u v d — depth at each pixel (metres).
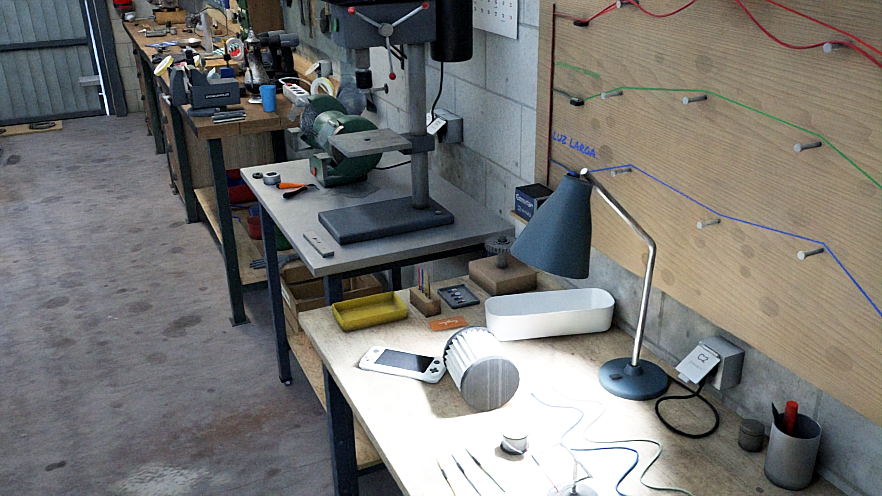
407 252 2.070
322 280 3.443
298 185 2.502
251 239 3.806
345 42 1.949
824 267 1.228
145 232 4.432
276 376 3.066
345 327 1.807
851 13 1.104
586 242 1.355
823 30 1.150
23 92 6.595
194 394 2.965
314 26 3.394
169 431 2.761
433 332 1.808
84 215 4.691
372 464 2.325
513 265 2.012
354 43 1.954
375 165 2.444
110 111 6.880
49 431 2.775
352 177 2.543
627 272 1.747
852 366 1.216
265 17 3.978
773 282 1.329
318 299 3.094
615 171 1.611
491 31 2.089
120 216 4.666
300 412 2.848
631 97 1.580
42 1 6.416
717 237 1.432
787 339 1.325
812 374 1.291
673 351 1.651
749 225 1.354
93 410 2.884
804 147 1.177
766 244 1.327
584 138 1.759
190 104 3.380
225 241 3.290
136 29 5.541
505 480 1.346
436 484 1.340
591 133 1.730
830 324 1.238
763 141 1.291
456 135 2.378
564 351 1.722
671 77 1.463
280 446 2.673
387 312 1.837
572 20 1.716
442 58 2.089
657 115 1.519
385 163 2.742
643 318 1.551
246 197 4.212
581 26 1.690
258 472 2.554
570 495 1.272
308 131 2.675
